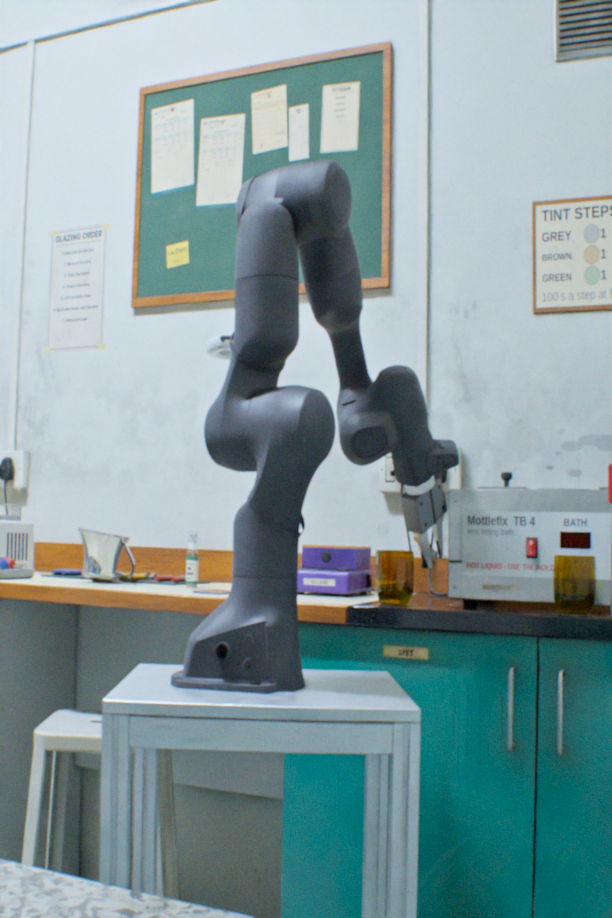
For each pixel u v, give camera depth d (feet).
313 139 8.143
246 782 7.896
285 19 8.368
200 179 8.563
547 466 7.241
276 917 7.892
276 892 7.905
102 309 8.946
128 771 4.386
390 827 4.426
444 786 5.676
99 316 8.955
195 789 8.263
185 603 6.365
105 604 6.616
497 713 5.578
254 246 4.978
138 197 8.802
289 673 4.884
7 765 7.692
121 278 8.886
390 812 4.441
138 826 5.471
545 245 7.323
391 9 7.971
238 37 8.548
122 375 8.814
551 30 7.416
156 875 5.566
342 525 7.872
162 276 8.661
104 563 7.348
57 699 8.351
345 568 6.750
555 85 7.380
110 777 4.361
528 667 5.524
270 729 4.406
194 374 8.510
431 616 5.700
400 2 7.942
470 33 7.682
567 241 7.257
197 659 4.871
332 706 4.431
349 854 5.884
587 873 5.314
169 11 8.866
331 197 5.099
